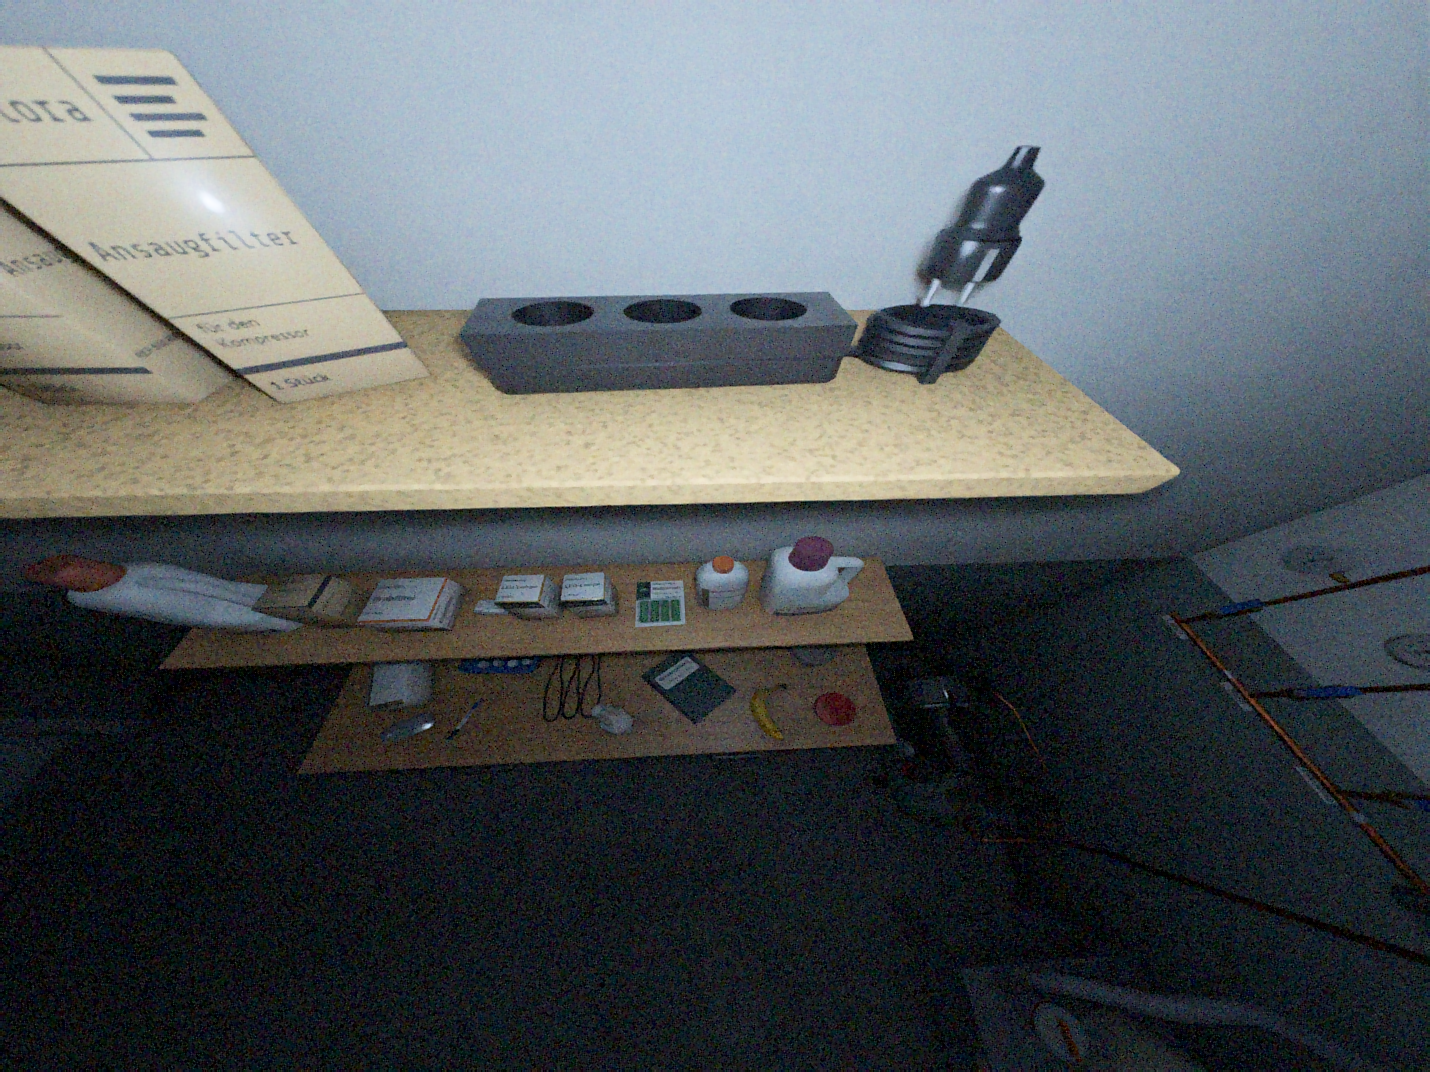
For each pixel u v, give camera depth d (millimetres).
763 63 191
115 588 504
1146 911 1001
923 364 223
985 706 1546
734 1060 1149
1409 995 622
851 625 693
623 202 239
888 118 211
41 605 846
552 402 215
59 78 115
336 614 611
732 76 194
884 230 259
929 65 194
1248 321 334
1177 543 798
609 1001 1217
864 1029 1190
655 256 268
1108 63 196
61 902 1338
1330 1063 708
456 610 689
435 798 1545
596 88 196
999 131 217
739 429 202
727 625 689
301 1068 1127
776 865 1432
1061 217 257
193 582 535
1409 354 374
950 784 1304
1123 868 1052
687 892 1381
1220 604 825
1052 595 1131
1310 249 282
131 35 176
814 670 1104
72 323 167
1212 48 193
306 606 566
